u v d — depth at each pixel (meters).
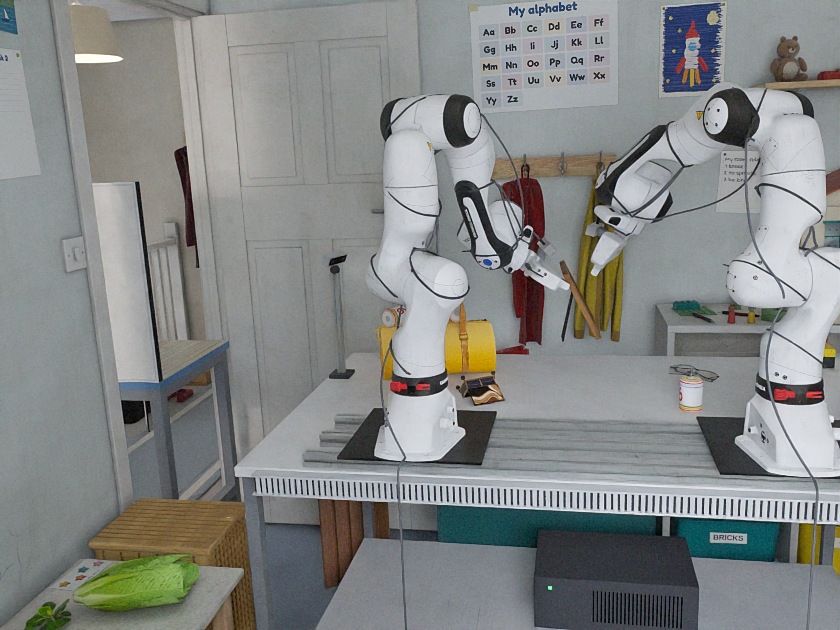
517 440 1.611
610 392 1.981
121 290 2.400
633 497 1.434
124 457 2.274
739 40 2.557
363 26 2.660
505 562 2.376
